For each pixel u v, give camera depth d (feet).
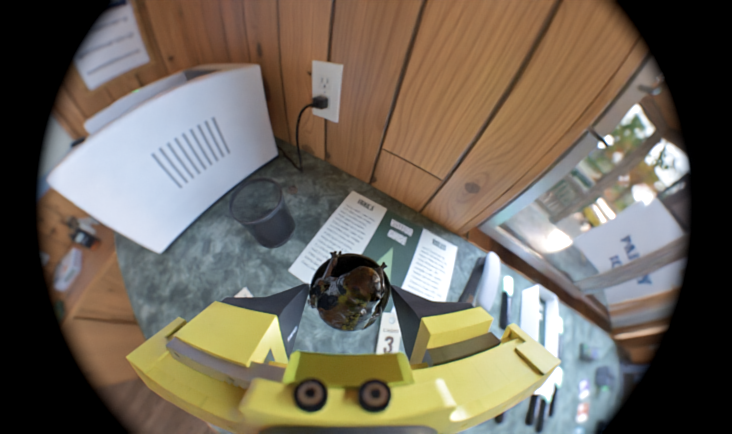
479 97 0.502
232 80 0.565
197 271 0.629
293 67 0.802
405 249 0.971
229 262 0.716
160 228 0.537
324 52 0.659
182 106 0.422
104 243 0.650
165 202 0.532
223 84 0.538
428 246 1.010
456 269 0.942
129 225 0.360
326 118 0.986
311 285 0.383
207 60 1.055
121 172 0.276
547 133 0.412
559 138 0.387
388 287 0.397
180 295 0.523
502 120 0.506
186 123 0.481
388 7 0.391
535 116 0.408
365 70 0.658
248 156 0.955
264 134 0.978
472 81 0.473
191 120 0.497
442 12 0.332
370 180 1.223
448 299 0.817
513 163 0.589
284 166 1.207
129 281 0.411
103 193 0.216
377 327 0.687
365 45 0.560
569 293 0.910
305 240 0.894
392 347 0.625
